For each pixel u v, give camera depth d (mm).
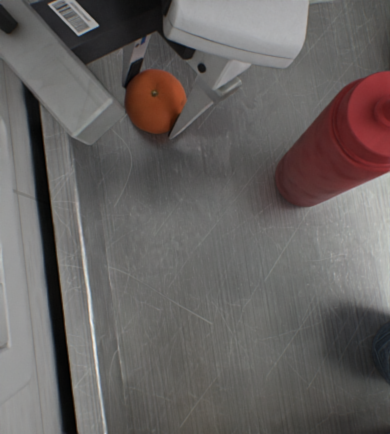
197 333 379
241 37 195
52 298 327
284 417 374
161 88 362
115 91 398
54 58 195
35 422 263
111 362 338
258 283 384
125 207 388
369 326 383
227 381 376
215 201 390
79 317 300
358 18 410
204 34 193
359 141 222
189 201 390
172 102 362
